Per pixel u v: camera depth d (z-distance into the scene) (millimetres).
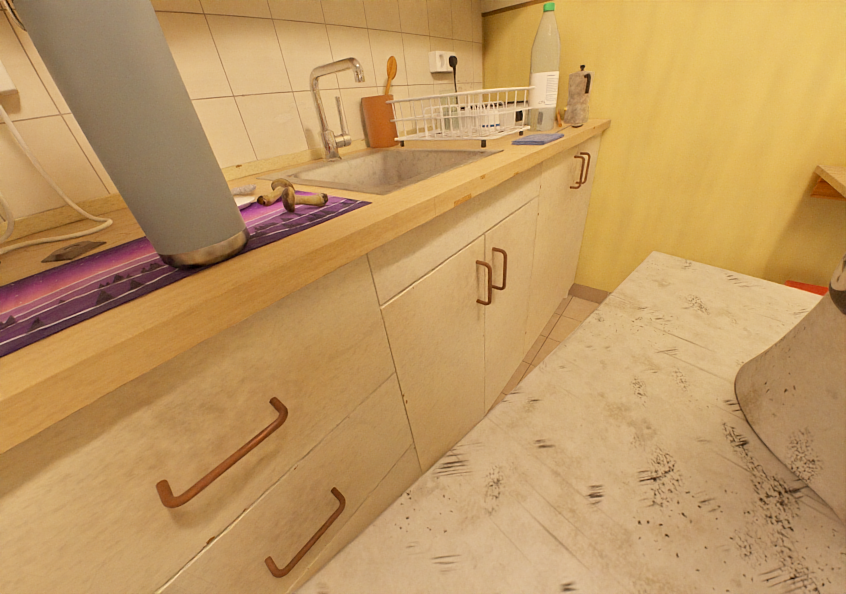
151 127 206
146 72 196
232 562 328
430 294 509
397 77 982
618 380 223
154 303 224
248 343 277
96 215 523
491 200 588
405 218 370
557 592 129
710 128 988
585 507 156
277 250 290
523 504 160
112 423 209
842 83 755
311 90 668
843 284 142
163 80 206
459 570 139
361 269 365
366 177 799
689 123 1016
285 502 370
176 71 219
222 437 281
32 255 365
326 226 337
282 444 341
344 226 331
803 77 799
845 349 138
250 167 709
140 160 209
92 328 201
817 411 148
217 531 302
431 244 471
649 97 1049
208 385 258
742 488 153
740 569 126
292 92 741
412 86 1043
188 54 565
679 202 1148
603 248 1422
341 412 408
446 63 1098
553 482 168
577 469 173
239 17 610
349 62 564
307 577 449
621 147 1180
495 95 1380
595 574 132
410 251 435
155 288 243
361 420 448
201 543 291
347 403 412
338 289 345
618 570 132
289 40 700
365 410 449
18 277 303
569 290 1640
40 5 155
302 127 787
